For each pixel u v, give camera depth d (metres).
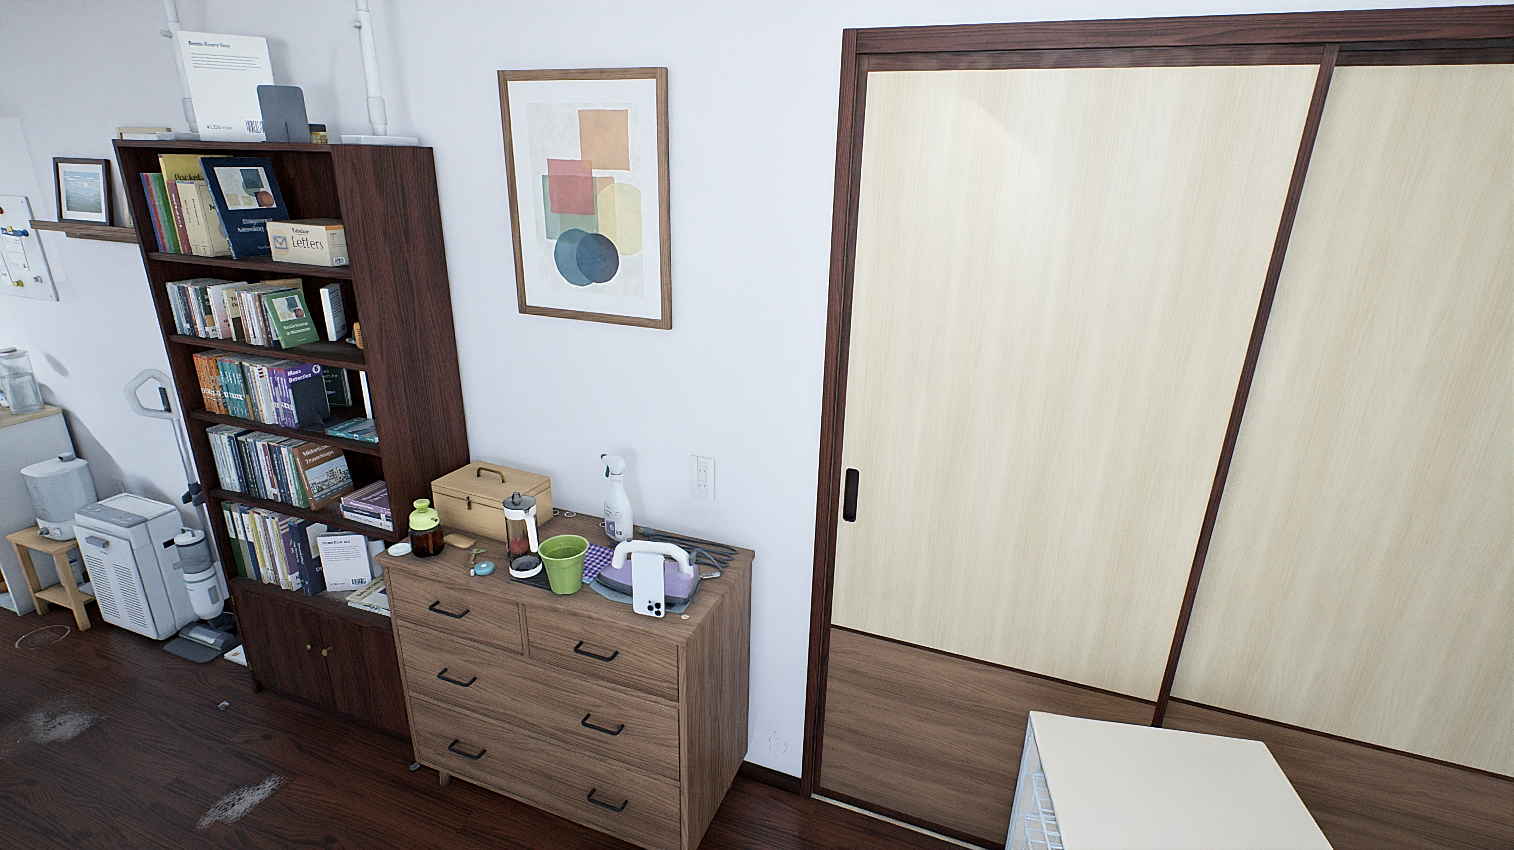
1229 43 1.279
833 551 1.905
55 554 2.722
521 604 1.771
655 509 2.062
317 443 2.034
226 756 2.281
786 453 1.857
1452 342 1.341
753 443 1.883
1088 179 1.438
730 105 1.635
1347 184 1.325
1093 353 1.533
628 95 1.693
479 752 2.013
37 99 2.462
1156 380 1.506
